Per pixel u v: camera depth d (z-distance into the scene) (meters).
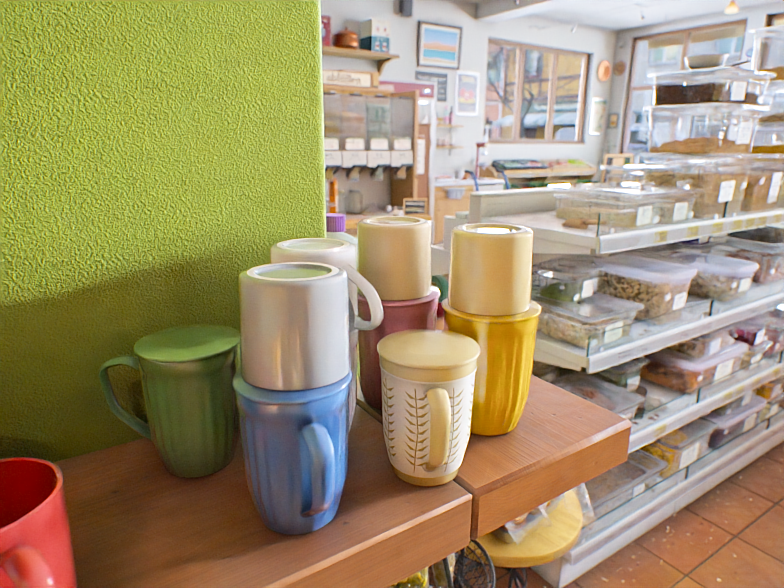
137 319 0.487
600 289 1.894
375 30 5.792
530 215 1.822
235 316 0.538
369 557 0.383
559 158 8.170
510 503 0.463
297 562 0.361
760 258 2.423
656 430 1.768
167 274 0.493
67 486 0.438
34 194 0.423
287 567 0.357
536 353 1.655
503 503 0.457
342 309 0.365
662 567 1.808
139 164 0.459
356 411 0.564
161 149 0.466
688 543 1.917
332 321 0.356
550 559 1.128
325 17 5.451
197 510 0.411
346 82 3.796
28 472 0.329
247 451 0.372
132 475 0.453
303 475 0.363
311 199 0.555
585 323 1.621
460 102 6.978
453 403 0.415
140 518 0.402
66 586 0.308
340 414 0.373
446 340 0.443
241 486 0.440
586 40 8.017
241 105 0.495
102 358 0.478
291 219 0.548
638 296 1.775
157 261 0.485
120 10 0.427
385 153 3.755
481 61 7.022
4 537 0.268
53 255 0.439
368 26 5.812
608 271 1.859
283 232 0.546
